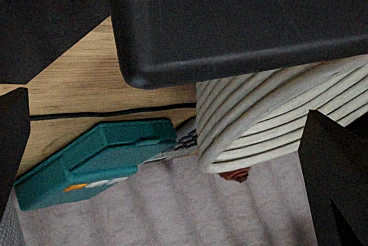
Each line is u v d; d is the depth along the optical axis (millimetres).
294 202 1011
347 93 486
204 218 854
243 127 375
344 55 113
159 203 809
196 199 860
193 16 91
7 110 96
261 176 972
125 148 521
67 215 704
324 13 107
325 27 107
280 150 545
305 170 111
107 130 511
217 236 849
